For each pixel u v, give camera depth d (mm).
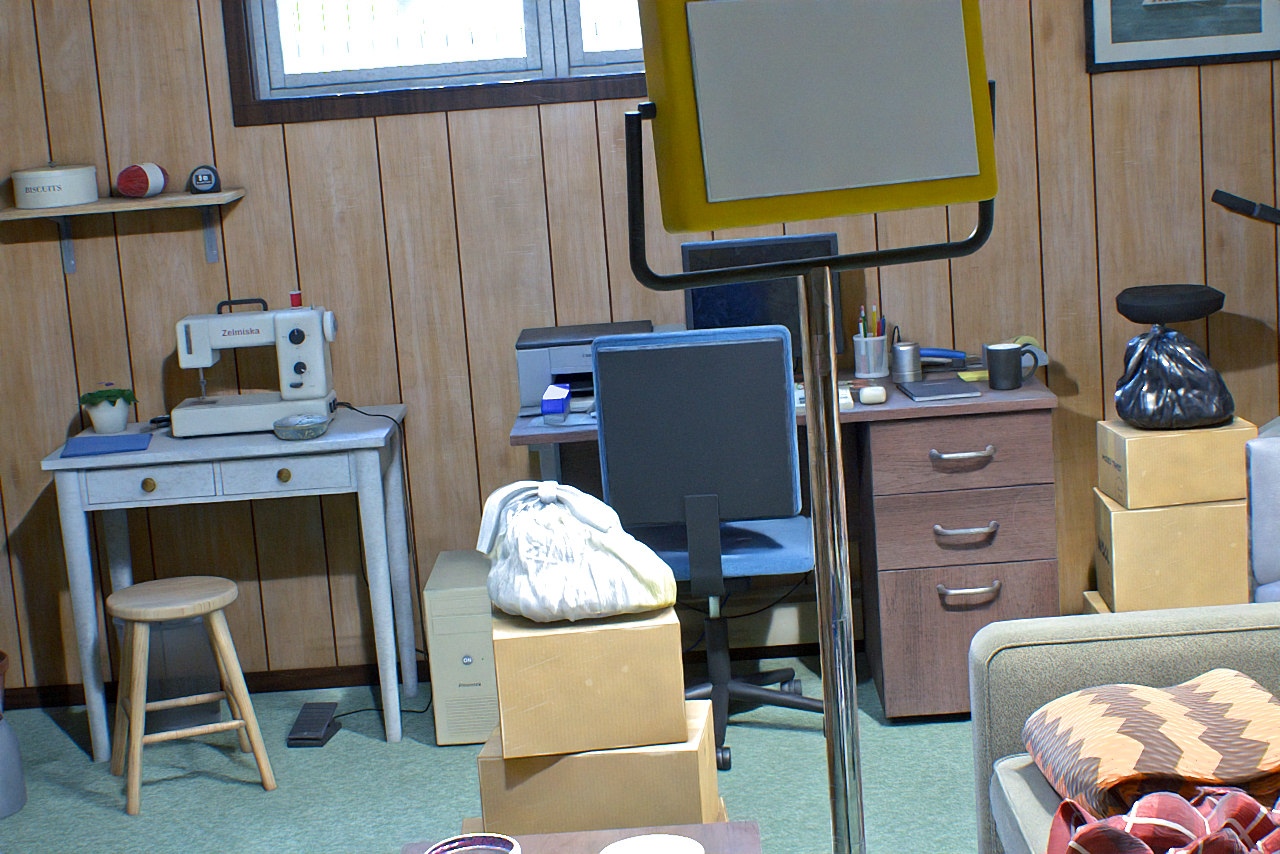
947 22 1579
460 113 5628
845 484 5550
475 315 5716
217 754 5404
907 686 5193
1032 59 5594
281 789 5115
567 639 3597
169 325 5728
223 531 5821
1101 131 5621
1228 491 4944
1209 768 3311
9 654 5884
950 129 1581
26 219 5684
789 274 1612
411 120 5632
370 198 5667
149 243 5692
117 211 5678
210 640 5276
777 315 5407
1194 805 3103
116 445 5357
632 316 5713
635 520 4954
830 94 1551
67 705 5897
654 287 1579
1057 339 5714
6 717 5839
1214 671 3646
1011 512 5119
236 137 5643
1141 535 4943
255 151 5649
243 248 5692
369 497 5284
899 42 1567
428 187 5661
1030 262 5680
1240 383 5729
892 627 5169
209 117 5636
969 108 1586
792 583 5831
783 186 1541
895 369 5347
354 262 5696
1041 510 5118
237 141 5645
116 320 5727
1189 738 3360
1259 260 5674
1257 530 4570
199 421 5379
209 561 5835
